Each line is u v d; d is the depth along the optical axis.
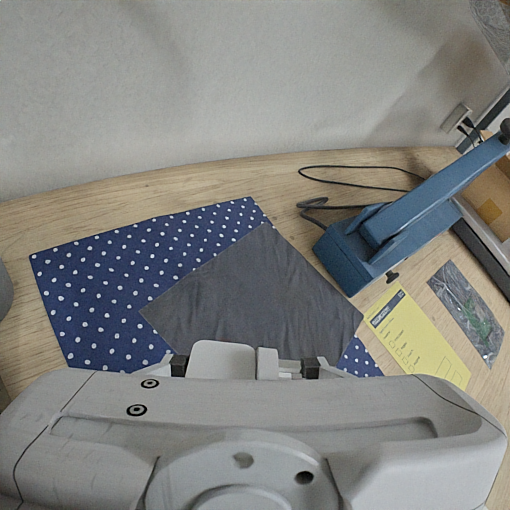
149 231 0.353
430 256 0.582
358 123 0.638
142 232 0.350
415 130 0.857
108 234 0.331
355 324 0.398
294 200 0.501
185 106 0.361
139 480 0.074
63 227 0.315
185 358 0.181
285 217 0.467
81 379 0.126
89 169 0.350
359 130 0.668
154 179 0.409
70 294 0.276
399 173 0.757
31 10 0.174
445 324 0.480
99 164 0.354
